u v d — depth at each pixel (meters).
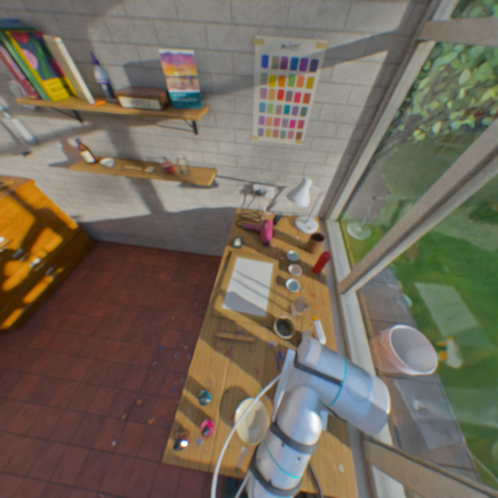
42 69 0.819
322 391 0.399
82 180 1.461
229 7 0.686
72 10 0.745
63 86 0.905
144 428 1.190
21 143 1.268
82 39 0.810
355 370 0.416
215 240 1.859
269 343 0.827
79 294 1.739
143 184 1.410
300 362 0.423
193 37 0.760
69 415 1.214
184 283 1.857
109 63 0.863
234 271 1.049
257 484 0.386
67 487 1.029
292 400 0.419
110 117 1.054
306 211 1.407
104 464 1.088
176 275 1.911
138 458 1.108
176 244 2.014
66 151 1.270
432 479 0.419
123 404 1.259
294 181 1.219
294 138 1.011
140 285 1.823
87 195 1.589
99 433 1.167
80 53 0.848
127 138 1.139
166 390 1.316
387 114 0.854
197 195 1.425
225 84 0.867
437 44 2.167
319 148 1.036
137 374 1.368
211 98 0.918
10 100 1.053
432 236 2.418
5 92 1.023
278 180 1.229
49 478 1.047
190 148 1.136
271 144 1.053
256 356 0.793
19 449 1.111
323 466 0.601
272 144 1.052
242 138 1.048
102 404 1.255
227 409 0.680
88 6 0.731
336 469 0.598
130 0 0.705
